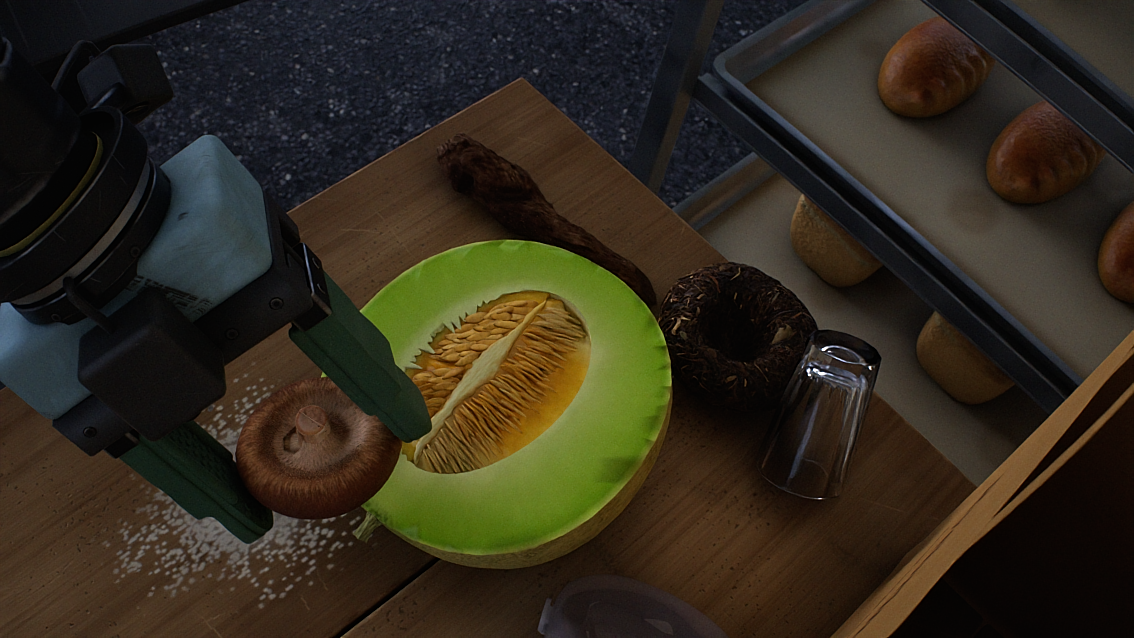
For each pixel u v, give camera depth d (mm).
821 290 1150
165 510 514
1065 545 480
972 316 858
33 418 526
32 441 520
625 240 639
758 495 567
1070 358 872
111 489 515
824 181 935
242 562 506
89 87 402
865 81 1002
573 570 531
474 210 633
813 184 911
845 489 576
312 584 507
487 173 613
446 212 630
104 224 319
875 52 1026
